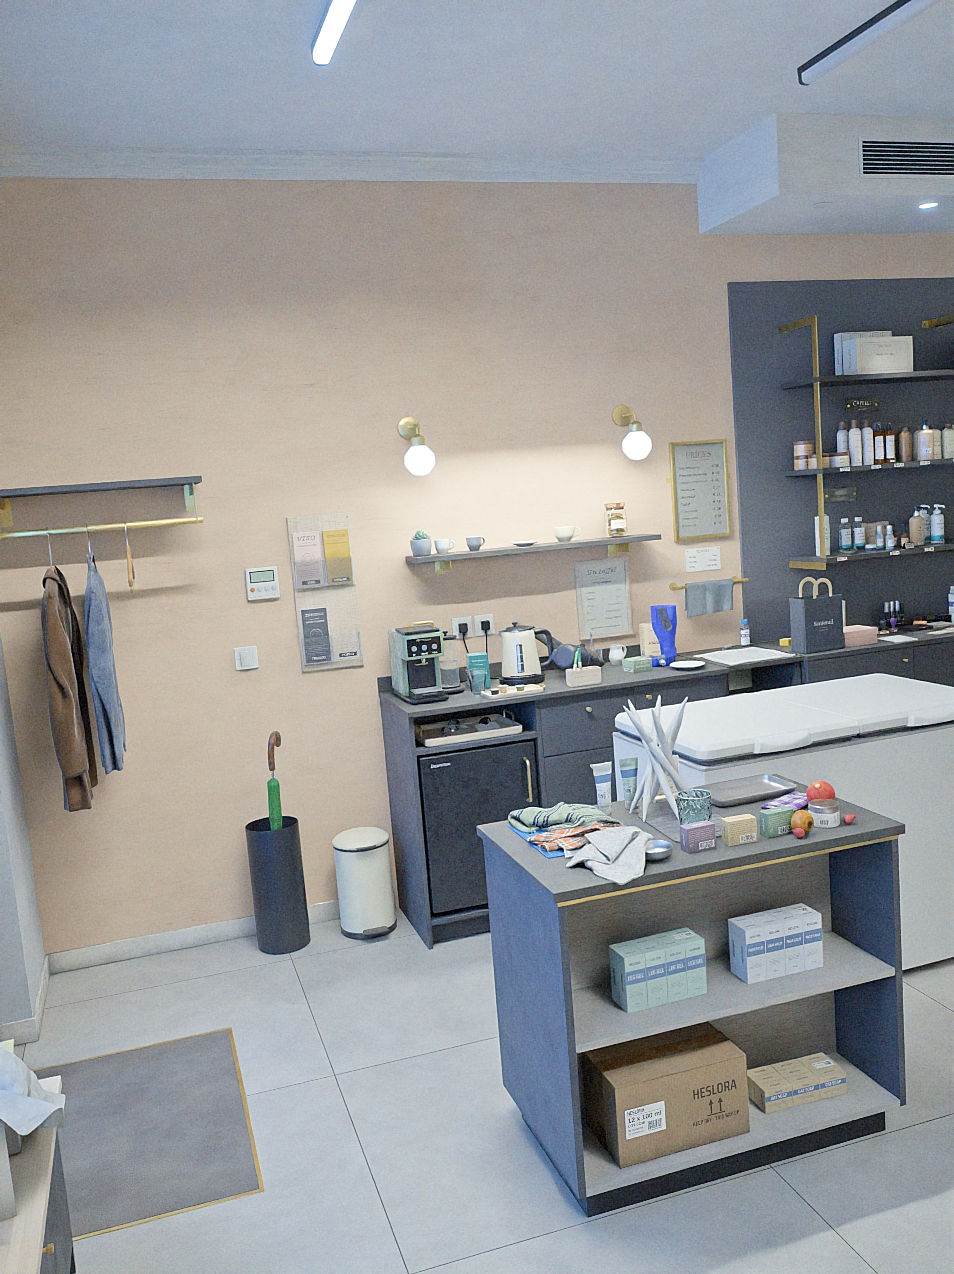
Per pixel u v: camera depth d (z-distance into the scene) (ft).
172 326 13.162
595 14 10.028
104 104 11.254
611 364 14.944
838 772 11.070
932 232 16.265
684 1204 8.281
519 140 13.475
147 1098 10.378
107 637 11.745
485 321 14.342
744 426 15.590
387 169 13.659
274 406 13.623
